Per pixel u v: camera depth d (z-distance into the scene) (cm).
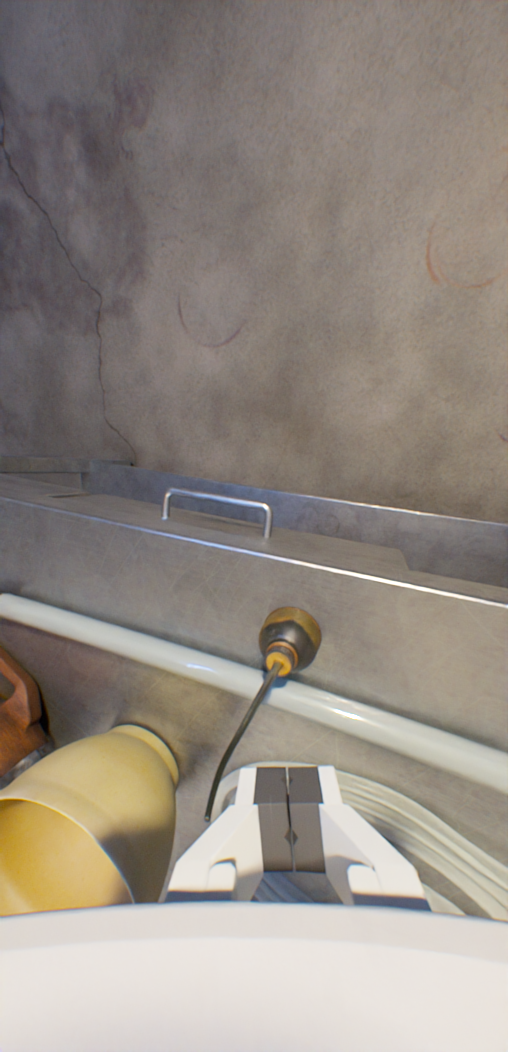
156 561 29.2
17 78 107.3
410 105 81.6
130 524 29.5
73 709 37.9
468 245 82.9
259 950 5.5
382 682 25.2
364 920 5.8
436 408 91.6
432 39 79.2
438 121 80.8
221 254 99.7
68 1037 5.0
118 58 97.9
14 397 136.3
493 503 92.9
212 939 5.7
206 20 90.3
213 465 116.2
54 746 40.6
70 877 33.0
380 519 82.3
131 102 99.0
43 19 101.9
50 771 27.0
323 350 96.8
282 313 98.0
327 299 93.7
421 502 98.2
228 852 8.3
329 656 26.1
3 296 126.3
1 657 37.0
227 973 5.3
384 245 87.5
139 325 112.5
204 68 92.2
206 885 7.3
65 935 6.1
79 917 6.4
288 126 88.9
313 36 84.7
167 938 5.8
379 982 5.1
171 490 38.3
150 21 94.0
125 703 35.0
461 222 82.5
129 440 124.5
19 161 112.6
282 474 109.2
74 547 31.9
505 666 22.3
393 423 95.6
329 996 5.0
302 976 5.2
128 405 121.0
